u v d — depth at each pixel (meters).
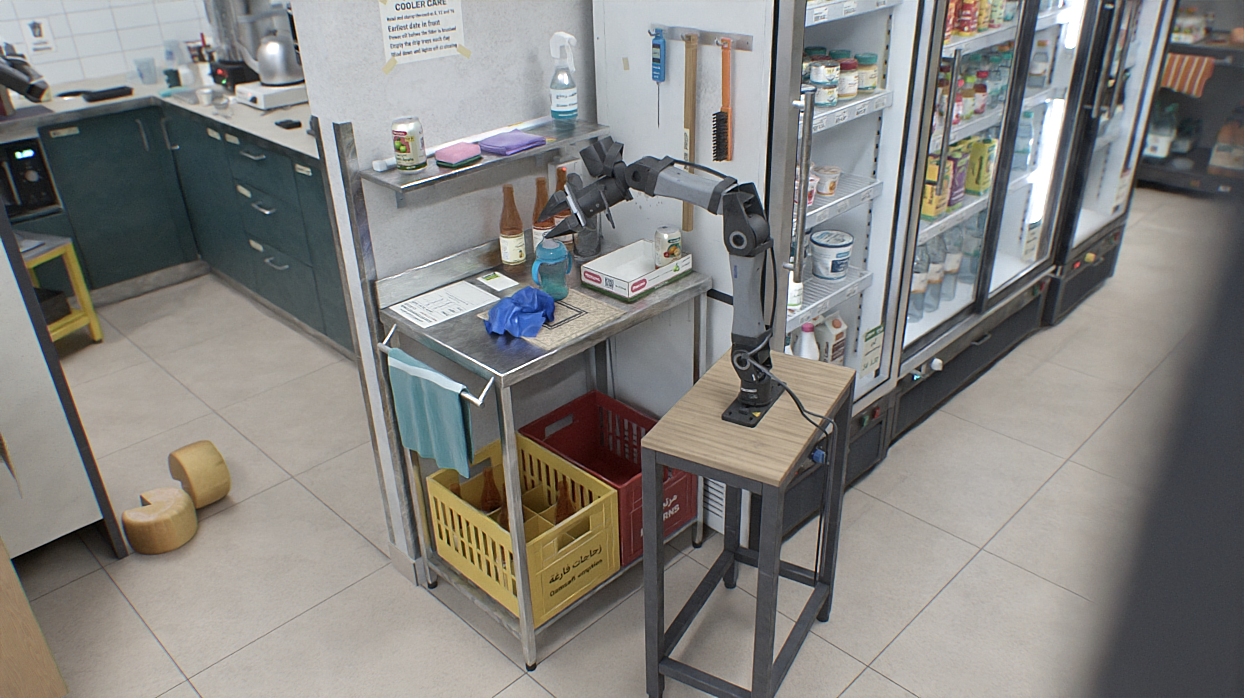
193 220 4.377
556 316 2.123
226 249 4.198
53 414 2.465
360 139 2.034
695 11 2.096
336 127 1.999
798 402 1.898
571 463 2.459
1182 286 0.113
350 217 2.101
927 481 2.957
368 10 1.952
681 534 2.763
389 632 2.448
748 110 2.089
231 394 3.560
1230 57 4.768
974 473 2.987
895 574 2.587
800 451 1.828
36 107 3.944
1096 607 0.137
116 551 2.711
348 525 2.844
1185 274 0.113
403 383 2.114
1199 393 0.116
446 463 2.087
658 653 2.140
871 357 2.700
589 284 2.264
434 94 2.131
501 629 2.446
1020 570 2.587
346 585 2.610
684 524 2.617
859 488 2.935
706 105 2.170
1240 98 0.102
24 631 2.044
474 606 2.523
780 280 2.211
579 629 2.438
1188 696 0.131
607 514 2.342
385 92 2.041
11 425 2.400
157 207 4.286
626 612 2.488
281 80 3.809
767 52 1.998
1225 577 0.121
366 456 3.168
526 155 2.158
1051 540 2.693
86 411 3.480
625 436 2.866
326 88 1.973
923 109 2.445
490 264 2.381
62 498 2.552
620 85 2.347
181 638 2.450
